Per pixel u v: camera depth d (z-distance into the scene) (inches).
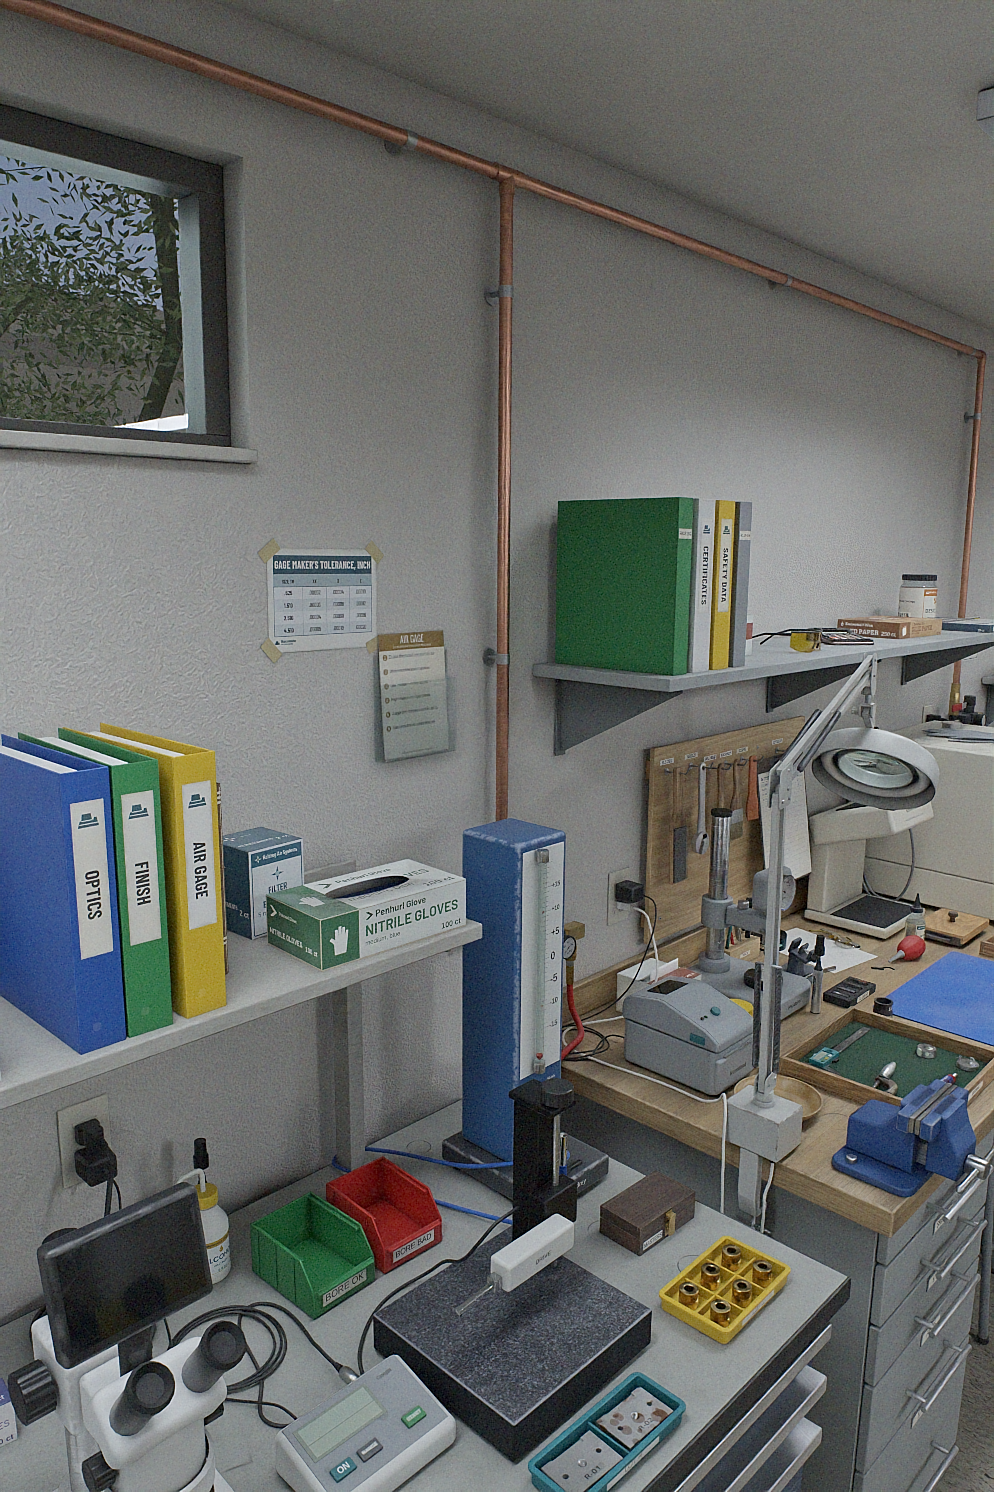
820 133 68.03
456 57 57.95
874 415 108.37
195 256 55.45
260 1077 62.94
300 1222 57.97
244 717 58.85
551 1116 50.68
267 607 58.97
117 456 51.57
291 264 57.08
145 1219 34.23
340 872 63.18
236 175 54.70
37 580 49.59
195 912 44.38
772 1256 57.57
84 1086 54.75
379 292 61.54
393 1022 70.30
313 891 53.43
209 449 54.15
